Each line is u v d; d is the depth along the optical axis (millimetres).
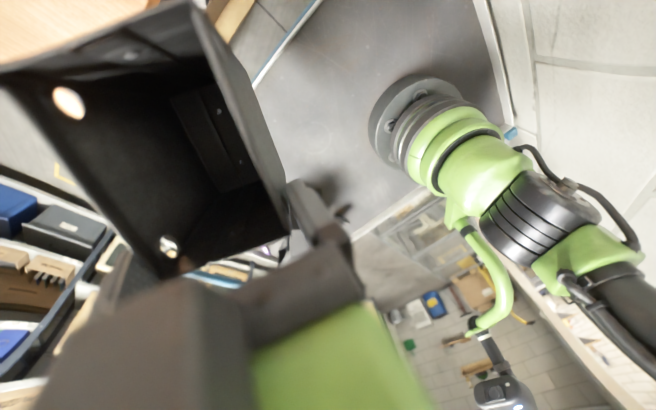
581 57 224
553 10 213
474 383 2859
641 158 234
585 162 337
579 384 2056
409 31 276
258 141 92
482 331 381
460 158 218
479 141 212
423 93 291
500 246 176
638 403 1309
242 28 832
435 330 3688
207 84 160
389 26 268
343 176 444
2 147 904
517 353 2678
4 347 672
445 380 3156
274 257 613
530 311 2818
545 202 142
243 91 98
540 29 247
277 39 887
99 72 74
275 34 872
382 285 3137
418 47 292
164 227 110
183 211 133
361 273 2700
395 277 3008
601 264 111
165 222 112
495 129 223
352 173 443
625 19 167
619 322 97
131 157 100
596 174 328
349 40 274
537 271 154
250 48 892
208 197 177
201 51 96
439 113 244
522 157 182
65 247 1085
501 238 175
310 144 379
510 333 2869
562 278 124
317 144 381
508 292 293
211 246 113
